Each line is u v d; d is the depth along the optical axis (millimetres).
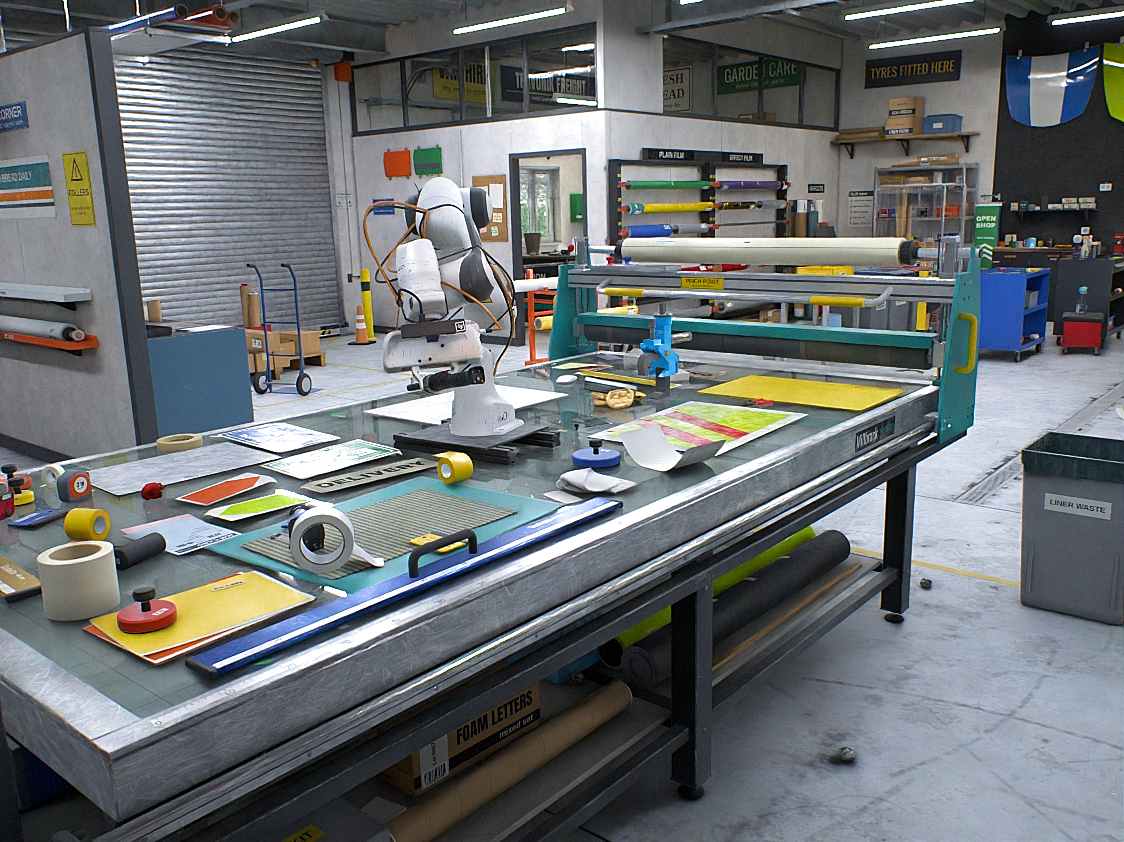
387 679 1546
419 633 1588
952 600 3795
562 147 10172
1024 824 2433
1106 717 2919
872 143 13546
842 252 3543
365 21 11344
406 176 11790
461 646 1668
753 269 12413
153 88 10279
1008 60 12204
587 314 4256
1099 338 9384
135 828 1202
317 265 12122
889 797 2557
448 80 13439
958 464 5724
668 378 3328
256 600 1654
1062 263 9871
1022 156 12339
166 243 10595
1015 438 6300
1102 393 7642
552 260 12952
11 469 2390
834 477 2680
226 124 10966
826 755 2758
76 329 5636
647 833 2437
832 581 3353
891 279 3368
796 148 12895
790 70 14108
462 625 1664
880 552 4332
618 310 8960
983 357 9503
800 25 12187
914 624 3591
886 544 3561
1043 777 2627
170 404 5955
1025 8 11849
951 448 6092
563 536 1983
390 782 2259
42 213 5708
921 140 13109
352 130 12139
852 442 2845
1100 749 2752
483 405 2629
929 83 12907
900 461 3052
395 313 12418
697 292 3777
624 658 2697
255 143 11266
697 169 11151
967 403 3404
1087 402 7328
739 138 11768
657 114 10421
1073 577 3594
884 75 13253
